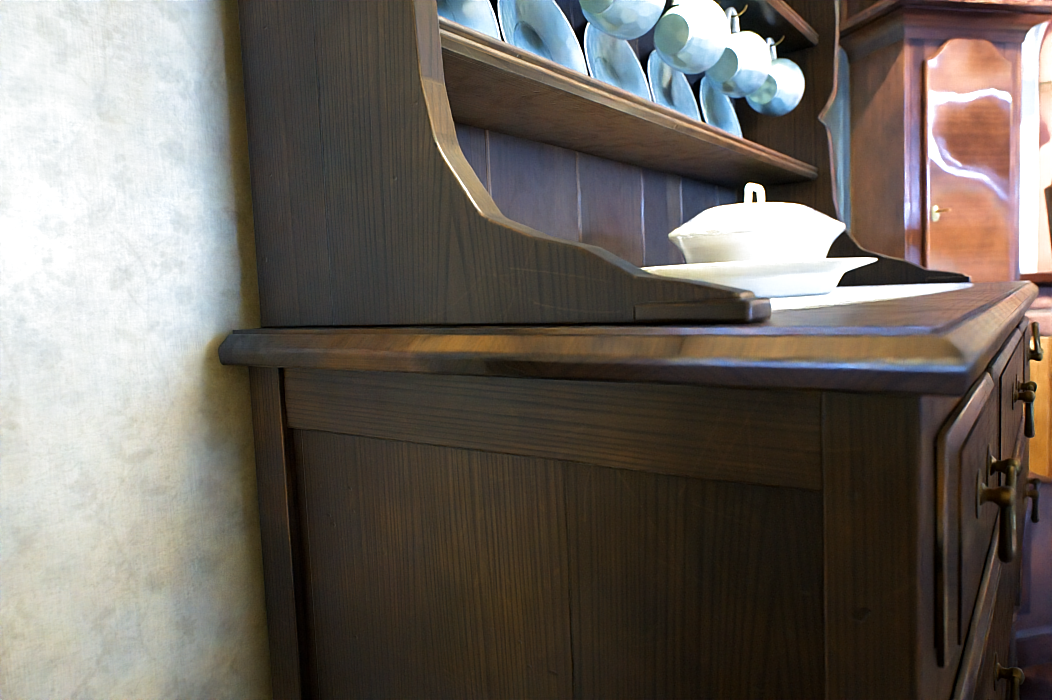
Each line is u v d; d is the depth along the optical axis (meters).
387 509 0.468
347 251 0.474
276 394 0.511
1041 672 1.640
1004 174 1.611
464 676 0.441
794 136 1.226
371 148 0.453
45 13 0.441
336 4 0.459
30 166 0.435
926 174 1.567
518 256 0.394
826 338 0.280
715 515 0.337
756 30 1.108
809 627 0.316
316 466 0.507
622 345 0.328
